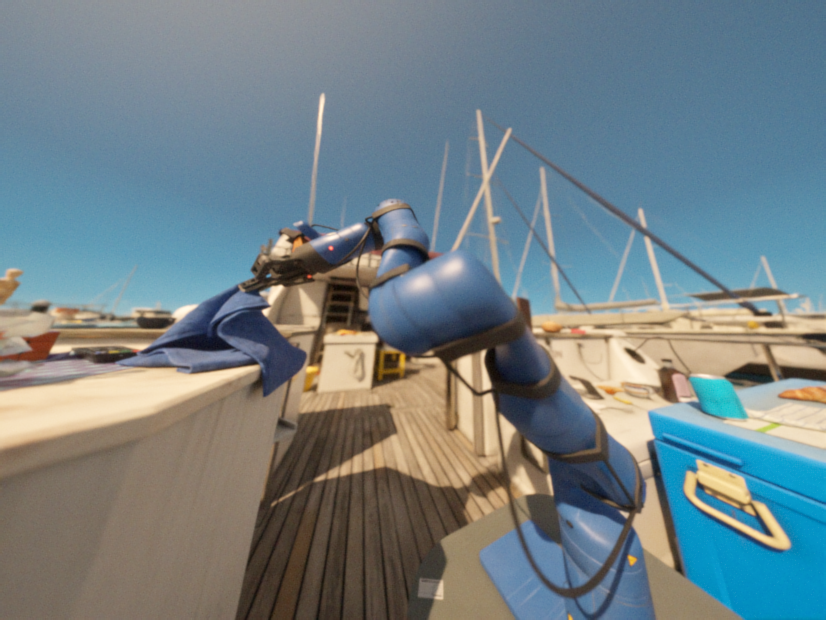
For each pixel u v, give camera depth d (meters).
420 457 0.967
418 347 0.142
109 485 0.123
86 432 0.115
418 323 0.129
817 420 0.456
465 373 1.246
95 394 0.159
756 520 0.368
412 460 0.944
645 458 0.580
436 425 1.286
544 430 0.180
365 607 0.448
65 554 0.110
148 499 0.146
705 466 0.422
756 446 0.375
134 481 0.134
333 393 1.858
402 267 0.165
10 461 0.098
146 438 0.139
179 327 0.282
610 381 1.267
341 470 0.871
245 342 0.294
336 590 0.476
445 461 0.941
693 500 0.425
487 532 0.401
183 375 0.222
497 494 0.759
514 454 0.816
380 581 0.494
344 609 0.444
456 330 0.132
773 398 0.627
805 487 0.330
